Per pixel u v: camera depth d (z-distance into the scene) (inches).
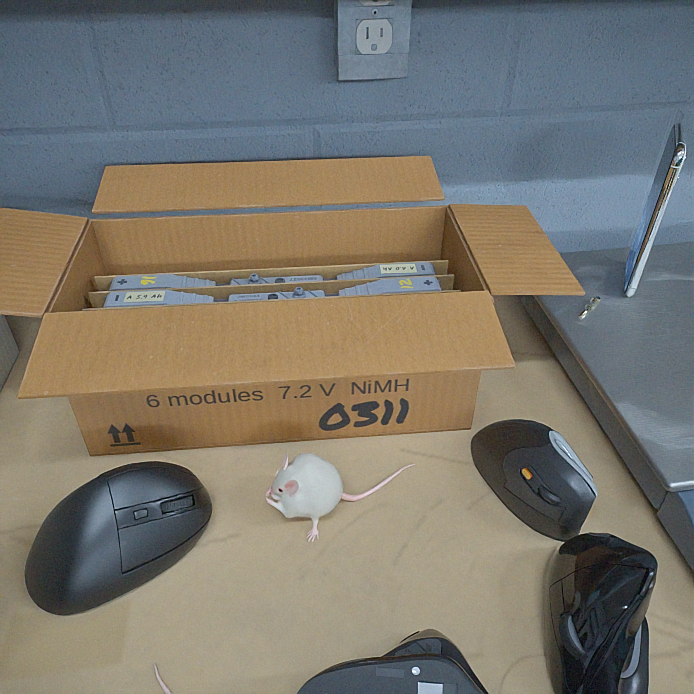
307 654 15.47
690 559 16.77
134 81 24.16
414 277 20.69
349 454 20.40
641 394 19.36
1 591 16.73
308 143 26.59
